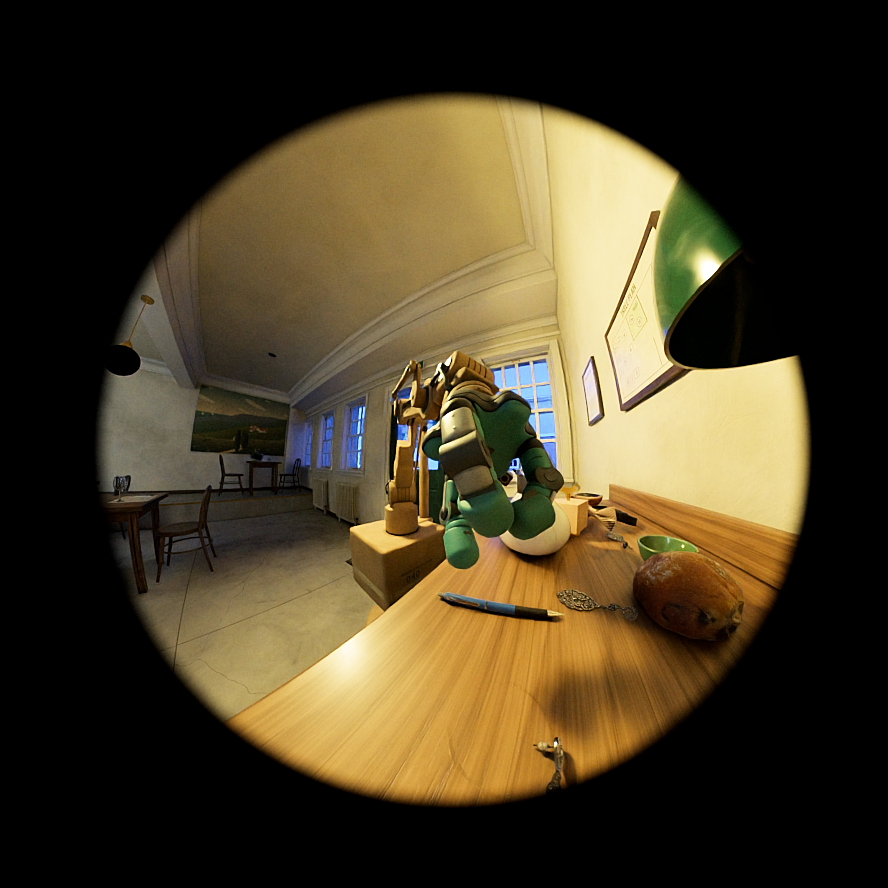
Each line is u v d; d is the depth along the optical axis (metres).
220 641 0.456
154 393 1.466
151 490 1.430
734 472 0.142
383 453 2.484
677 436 0.275
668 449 0.307
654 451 0.365
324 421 3.848
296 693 0.056
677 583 0.090
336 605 1.014
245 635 0.557
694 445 0.227
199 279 0.776
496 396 0.130
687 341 0.077
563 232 0.642
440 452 0.093
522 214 0.809
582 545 0.278
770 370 0.080
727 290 0.051
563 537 0.238
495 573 0.225
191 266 0.625
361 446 2.972
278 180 0.434
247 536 1.718
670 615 0.081
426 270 1.334
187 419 2.007
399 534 0.681
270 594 0.936
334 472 3.232
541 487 0.112
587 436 1.042
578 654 0.090
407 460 0.679
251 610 0.737
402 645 0.111
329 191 0.593
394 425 2.496
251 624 0.640
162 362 1.473
